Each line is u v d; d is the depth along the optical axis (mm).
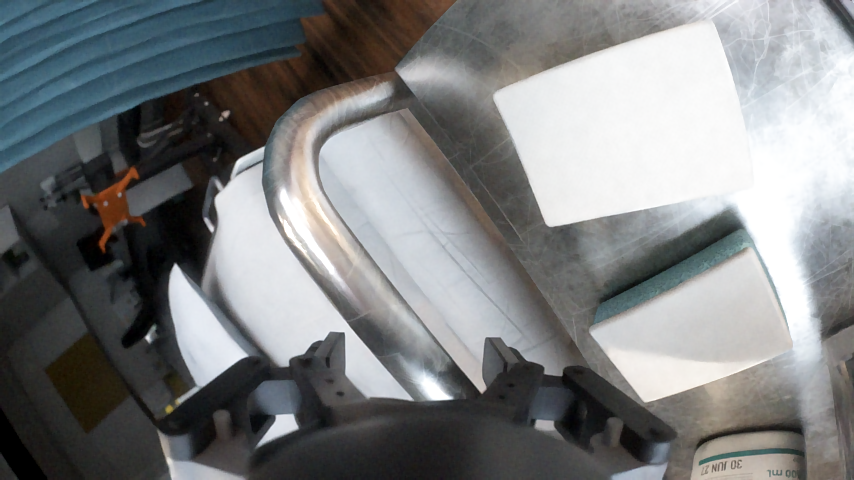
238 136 1618
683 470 230
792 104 94
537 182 154
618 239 173
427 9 957
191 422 72
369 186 420
